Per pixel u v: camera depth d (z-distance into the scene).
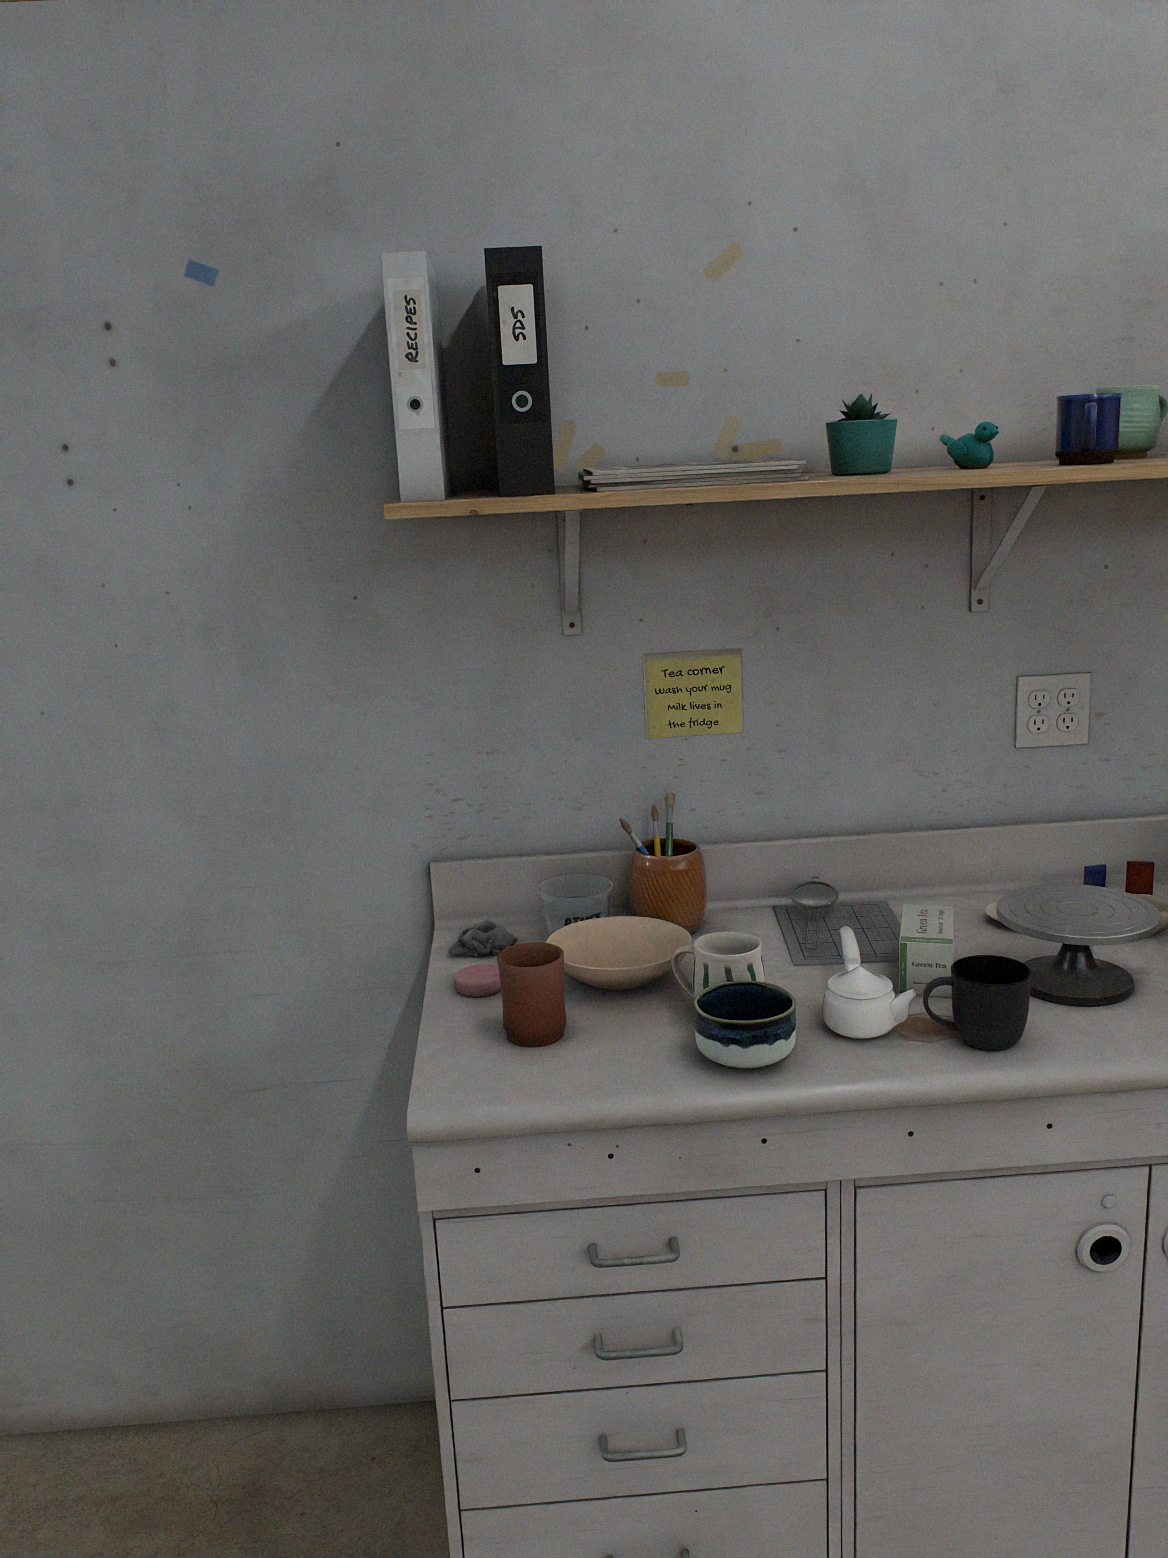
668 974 1.865
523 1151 1.541
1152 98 1.878
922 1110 1.557
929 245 1.909
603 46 1.822
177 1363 2.287
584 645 2.023
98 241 1.847
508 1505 1.678
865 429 1.775
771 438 1.963
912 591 2.031
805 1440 1.675
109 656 1.987
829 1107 1.530
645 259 1.893
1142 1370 1.677
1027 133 1.880
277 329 1.888
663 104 1.844
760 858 2.100
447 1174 1.543
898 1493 1.702
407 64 1.814
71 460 1.916
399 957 2.129
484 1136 1.518
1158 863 2.140
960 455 1.813
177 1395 2.302
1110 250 1.925
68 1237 2.217
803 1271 1.615
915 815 2.119
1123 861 2.136
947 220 1.903
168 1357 2.283
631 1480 1.675
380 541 1.968
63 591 1.960
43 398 1.893
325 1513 2.098
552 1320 1.612
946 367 1.952
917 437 1.975
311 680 2.012
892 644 2.049
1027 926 1.690
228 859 2.073
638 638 2.025
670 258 1.894
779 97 1.851
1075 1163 1.599
